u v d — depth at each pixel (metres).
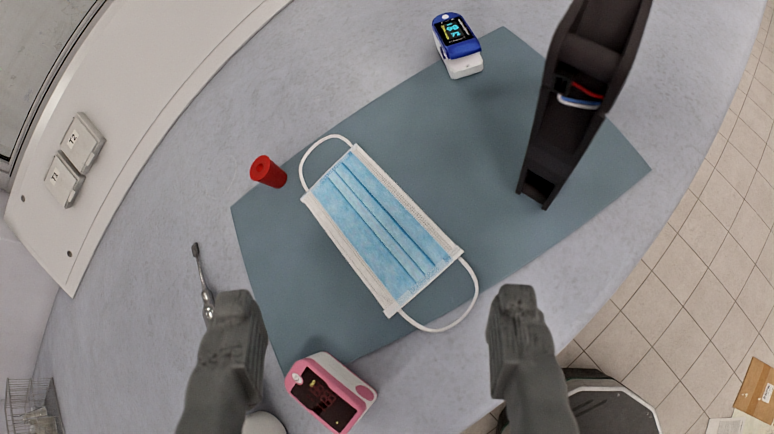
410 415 0.177
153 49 0.342
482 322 0.181
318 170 0.254
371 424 0.183
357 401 0.163
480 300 0.185
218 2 0.346
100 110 0.345
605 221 0.169
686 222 0.778
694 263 0.732
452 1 0.267
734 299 0.626
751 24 0.138
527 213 0.187
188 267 0.287
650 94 0.174
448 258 0.196
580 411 0.576
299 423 0.200
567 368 0.785
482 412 0.164
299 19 0.348
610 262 0.161
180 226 0.311
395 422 0.179
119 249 0.365
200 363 0.080
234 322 0.098
